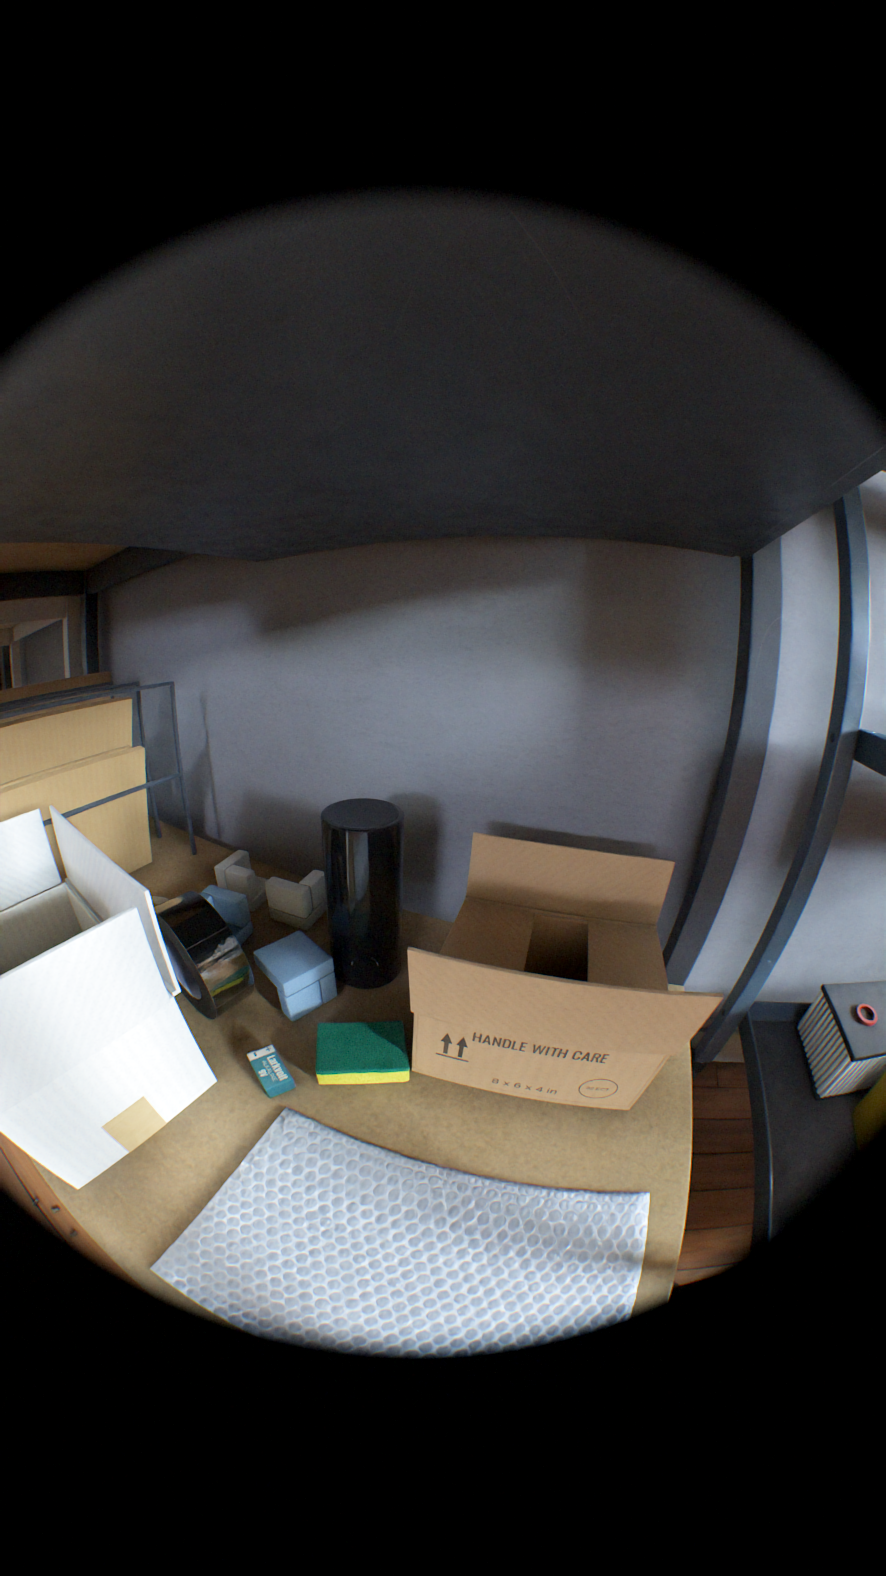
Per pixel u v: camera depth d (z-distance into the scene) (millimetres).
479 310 66
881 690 245
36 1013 130
